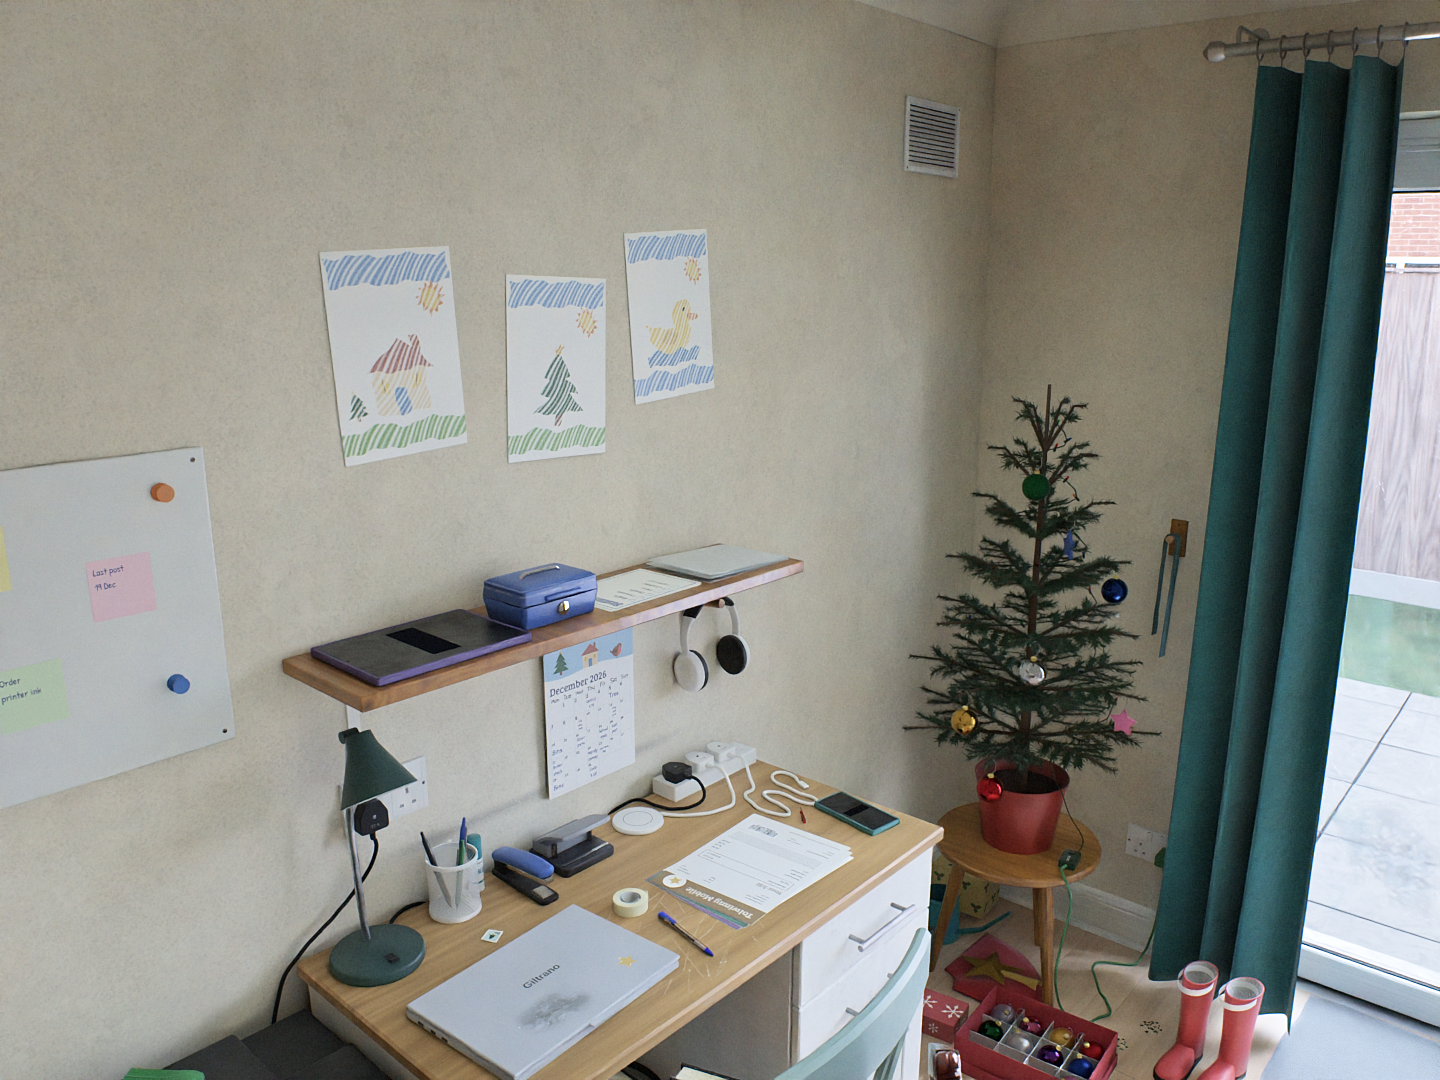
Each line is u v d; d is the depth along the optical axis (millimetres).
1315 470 2169
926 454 2708
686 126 1916
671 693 2125
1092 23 2489
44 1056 1325
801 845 1897
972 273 2742
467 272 1625
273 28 1347
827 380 2349
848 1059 1210
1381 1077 2319
